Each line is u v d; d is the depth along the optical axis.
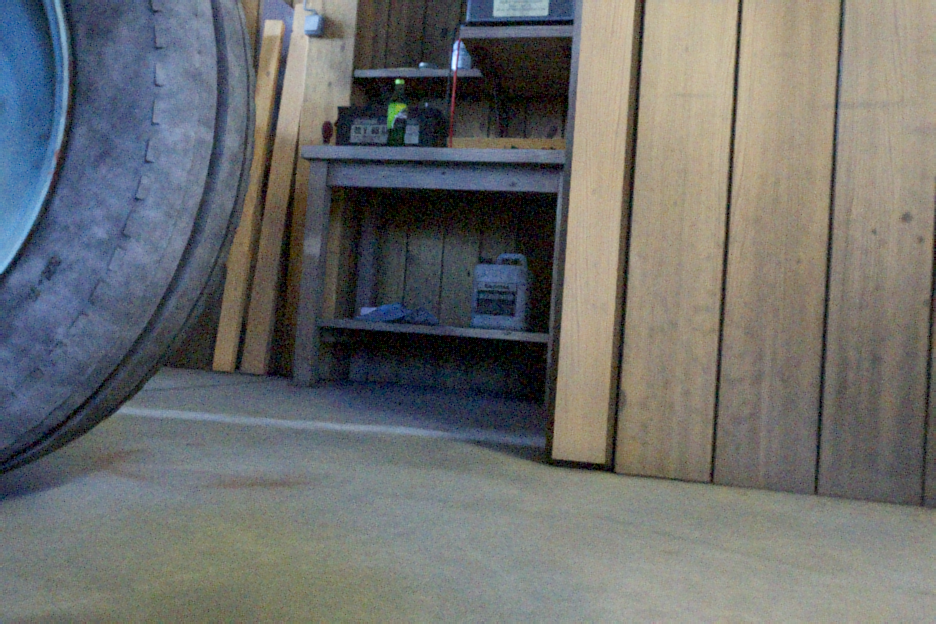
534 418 2.065
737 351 1.215
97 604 0.528
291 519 0.800
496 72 2.808
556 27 2.444
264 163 3.141
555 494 1.036
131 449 1.143
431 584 0.623
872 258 1.178
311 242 2.595
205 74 0.685
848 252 1.186
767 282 1.211
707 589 0.663
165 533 0.714
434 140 2.656
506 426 1.821
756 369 1.208
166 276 0.690
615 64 1.277
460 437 1.559
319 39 3.053
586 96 1.285
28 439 0.708
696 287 1.233
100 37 0.679
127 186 0.663
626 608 0.599
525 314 2.685
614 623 0.565
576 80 1.292
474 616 0.558
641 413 1.241
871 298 1.176
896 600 0.670
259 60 3.297
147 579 0.586
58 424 0.728
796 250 1.204
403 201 3.156
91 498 0.826
